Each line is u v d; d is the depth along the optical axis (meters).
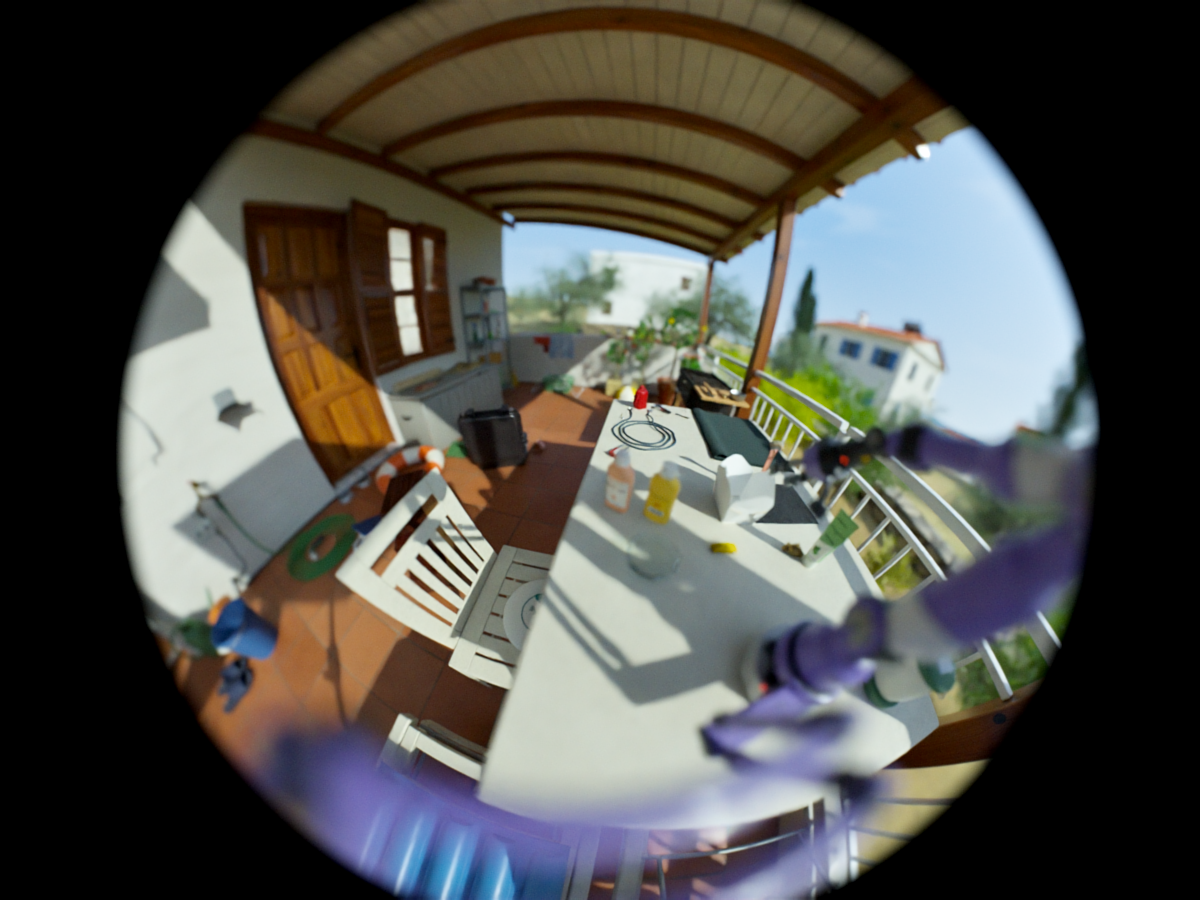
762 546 0.449
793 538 0.463
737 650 0.266
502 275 2.841
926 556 0.247
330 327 0.941
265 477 0.582
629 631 0.304
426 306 1.741
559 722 0.183
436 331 2.008
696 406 1.450
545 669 0.243
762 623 0.300
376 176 0.601
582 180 1.407
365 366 1.354
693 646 0.280
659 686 0.230
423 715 0.399
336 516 1.027
